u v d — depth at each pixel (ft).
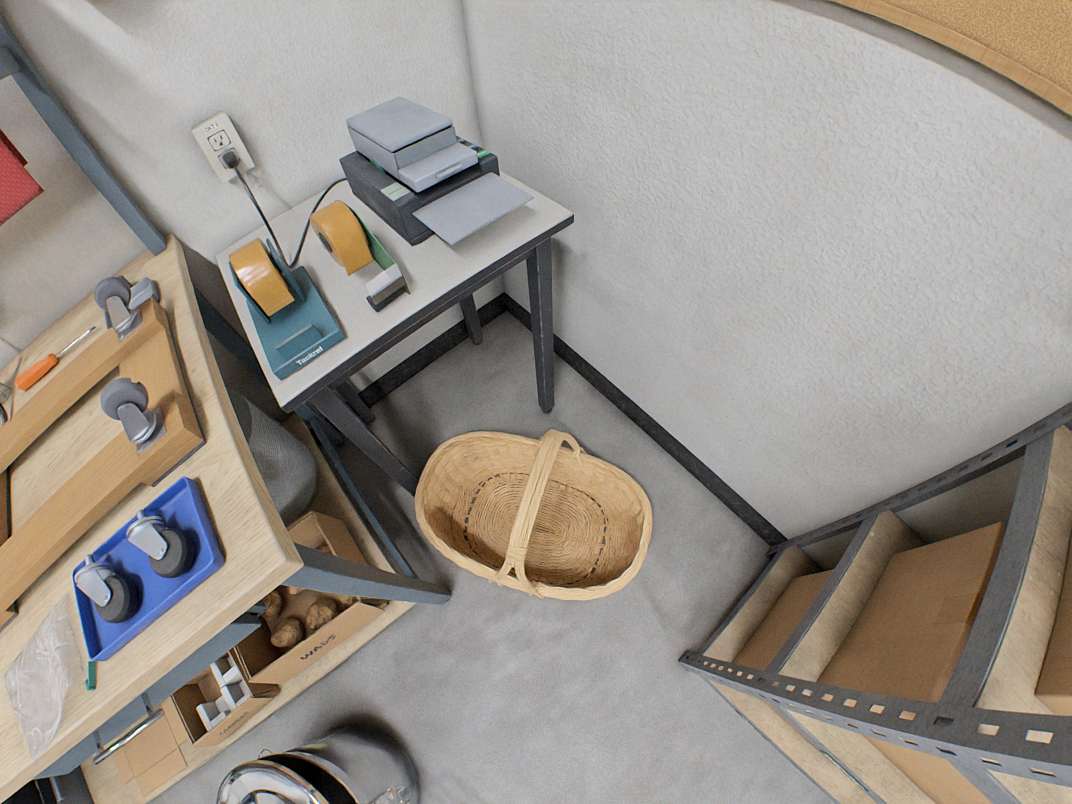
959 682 0.803
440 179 2.101
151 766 2.062
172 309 1.733
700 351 2.968
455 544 3.812
